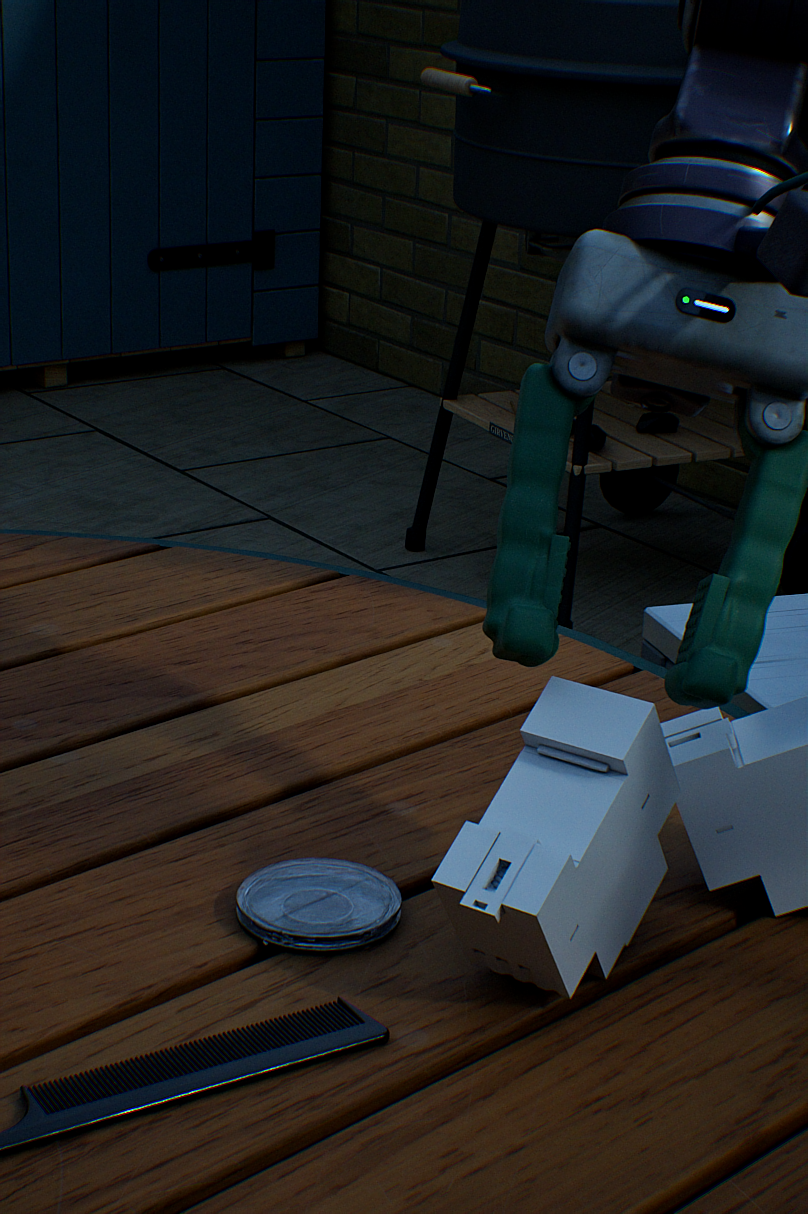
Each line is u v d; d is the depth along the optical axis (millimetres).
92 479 3604
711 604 654
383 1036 609
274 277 4381
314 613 945
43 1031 611
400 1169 554
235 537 3342
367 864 717
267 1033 609
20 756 791
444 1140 567
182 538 3327
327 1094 585
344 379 4335
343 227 4397
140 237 4163
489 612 654
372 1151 561
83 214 4074
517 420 663
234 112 4203
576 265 652
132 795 761
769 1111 586
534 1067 602
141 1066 592
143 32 4032
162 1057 595
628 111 2734
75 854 716
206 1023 618
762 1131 578
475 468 3754
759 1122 580
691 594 3167
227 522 3407
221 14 4119
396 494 3590
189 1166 551
